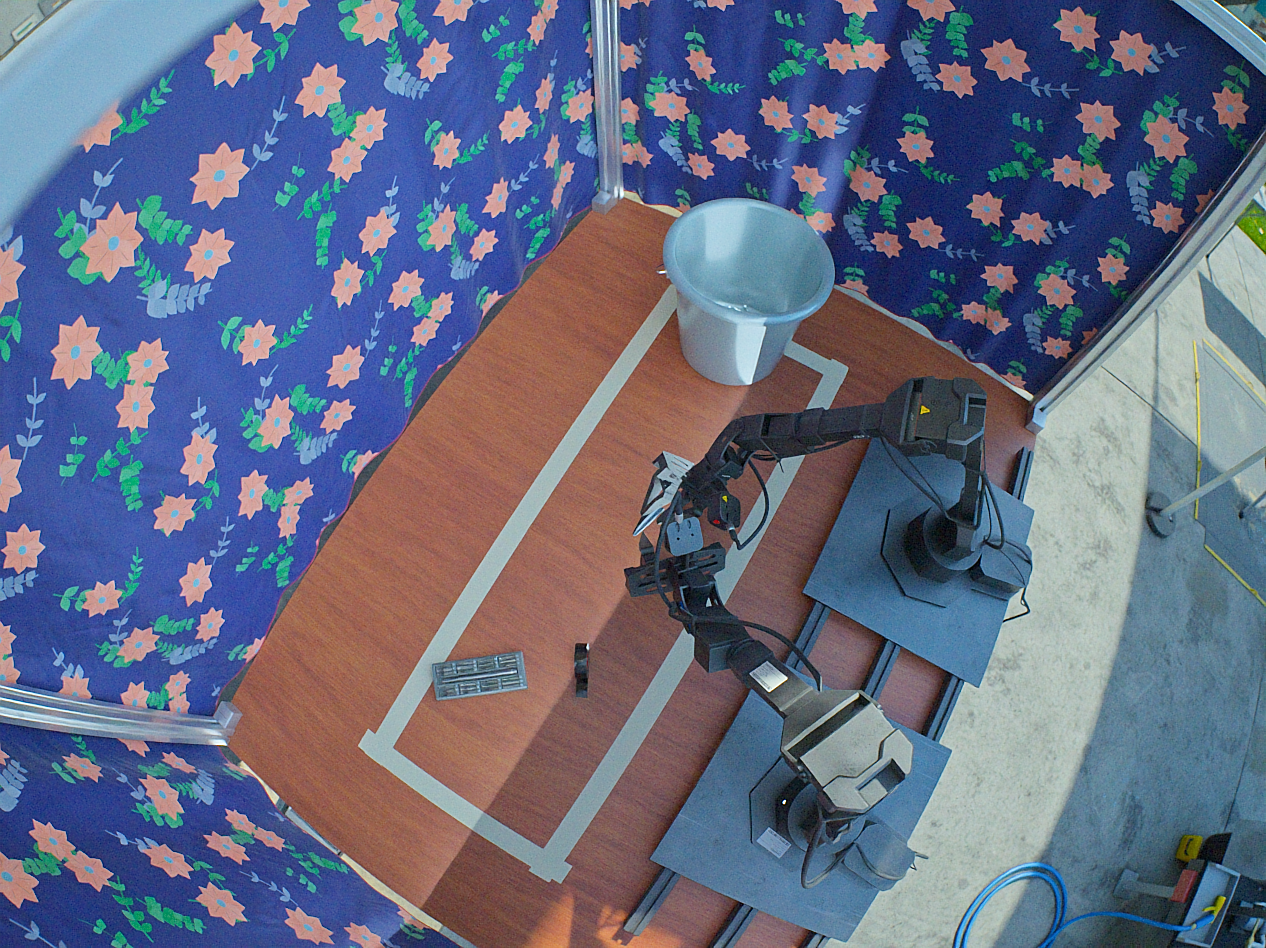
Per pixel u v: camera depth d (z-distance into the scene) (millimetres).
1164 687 1682
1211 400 2197
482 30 711
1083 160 655
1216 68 351
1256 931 728
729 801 848
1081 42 491
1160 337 2335
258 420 750
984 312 1068
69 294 381
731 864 809
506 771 898
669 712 936
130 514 586
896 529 999
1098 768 1594
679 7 831
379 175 733
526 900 815
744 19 791
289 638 969
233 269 592
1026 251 883
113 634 607
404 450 1105
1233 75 335
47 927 214
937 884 1498
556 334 1197
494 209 1019
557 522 1053
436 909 801
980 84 667
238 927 459
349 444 1014
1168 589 1835
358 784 879
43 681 478
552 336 1195
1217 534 1913
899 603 960
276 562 928
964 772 1641
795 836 753
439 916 796
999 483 1079
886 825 814
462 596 1005
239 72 424
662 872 811
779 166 1047
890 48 710
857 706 556
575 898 818
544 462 1095
